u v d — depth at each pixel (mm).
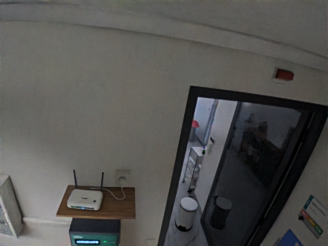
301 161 1265
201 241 2526
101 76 840
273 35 692
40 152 939
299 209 1274
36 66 780
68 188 1014
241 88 962
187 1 460
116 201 987
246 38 815
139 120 950
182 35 808
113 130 951
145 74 865
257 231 1633
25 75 786
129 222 1226
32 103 838
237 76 933
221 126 2621
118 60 824
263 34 721
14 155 924
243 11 455
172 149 1046
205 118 5322
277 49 874
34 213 1093
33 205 1068
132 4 582
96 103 885
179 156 1070
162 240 1351
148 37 805
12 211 976
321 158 1156
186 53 855
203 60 878
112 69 836
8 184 946
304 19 387
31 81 800
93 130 935
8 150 908
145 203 1176
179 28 781
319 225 1076
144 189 1130
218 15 556
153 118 957
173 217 2882
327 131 1131
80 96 861
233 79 936
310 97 1050
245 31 744
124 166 1045
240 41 839
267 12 415
